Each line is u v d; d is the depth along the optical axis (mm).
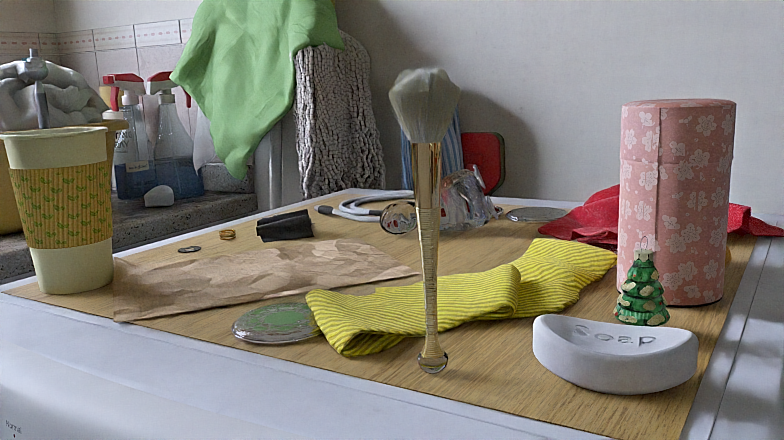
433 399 400
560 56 1077
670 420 362
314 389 422
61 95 1170
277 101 1201
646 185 518
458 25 1157
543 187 1137
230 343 494
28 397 441
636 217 530
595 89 1059
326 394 415
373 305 530
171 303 586
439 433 365
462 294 545
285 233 817
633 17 1009
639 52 1015
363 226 857
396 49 1229
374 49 1253
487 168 1151
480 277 579
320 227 862
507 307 522
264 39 1229
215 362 469
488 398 395
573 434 356
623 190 544
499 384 412
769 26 922
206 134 1357
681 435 350
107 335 529
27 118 1136
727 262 601
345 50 1183
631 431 353
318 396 413
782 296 551
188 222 1325
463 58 1165
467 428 369
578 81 1071
